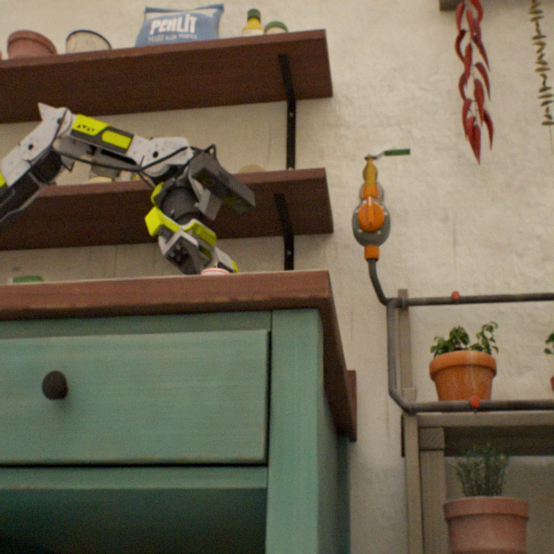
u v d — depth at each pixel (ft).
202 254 3.832
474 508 3.489
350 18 6.074
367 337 5.144
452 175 5.458
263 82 5.701
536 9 5.548
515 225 5.250
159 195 3.997
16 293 3.195
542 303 5.031
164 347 3.035
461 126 5.583
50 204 5.202
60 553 4.871
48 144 4.277
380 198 5.458
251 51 5.415
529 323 4.999
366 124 5.718
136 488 2.923
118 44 6.368
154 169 4.016
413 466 4.015
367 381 5.041
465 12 5.918
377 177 5.283
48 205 5.214
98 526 3.802
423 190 5.455
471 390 4.399
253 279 3.042
